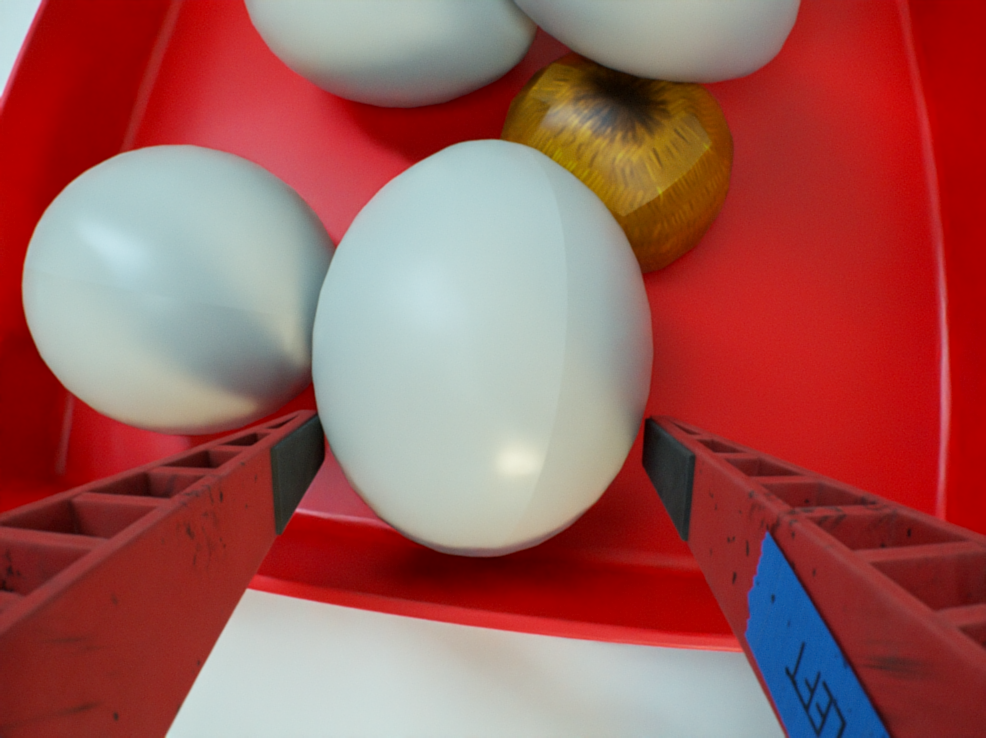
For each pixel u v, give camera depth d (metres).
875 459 0.157
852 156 0.171
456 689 0.162
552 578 0.143
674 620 0.116
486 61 0.150
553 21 0.125
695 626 0.113
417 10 0.136
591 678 0.159
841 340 0.163
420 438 0.108
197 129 0.191
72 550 0.058
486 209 0.111
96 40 0.172
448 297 0.106
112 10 0.176
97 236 0.120
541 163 0.123
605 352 0.112
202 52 0.197
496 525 0.115
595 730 0.157
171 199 0.123
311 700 0.164
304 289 0.134
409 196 0.117
